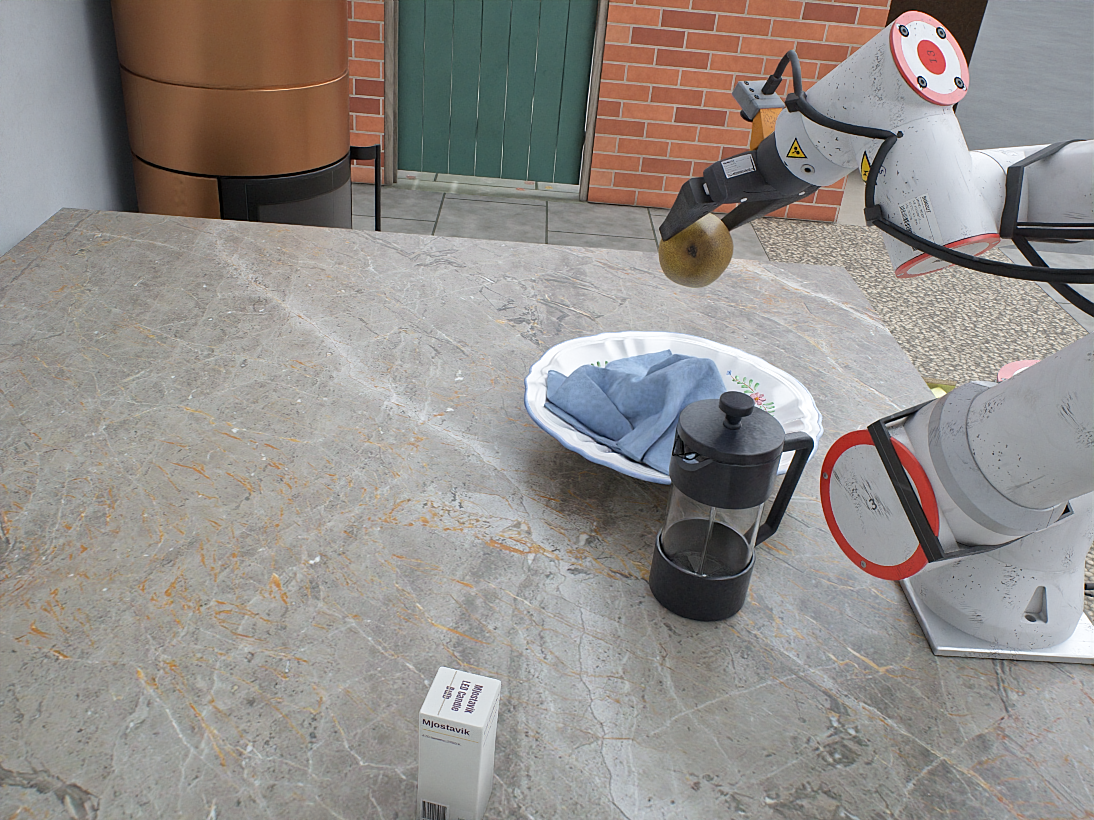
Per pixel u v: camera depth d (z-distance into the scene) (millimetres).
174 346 1193
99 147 1815
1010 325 3535
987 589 833
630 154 4203
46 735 691
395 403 1121
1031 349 3371
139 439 1016
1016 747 756
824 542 962
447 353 1237
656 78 4040
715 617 845
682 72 4027
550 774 698
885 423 737
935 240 725
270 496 951
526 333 1304
